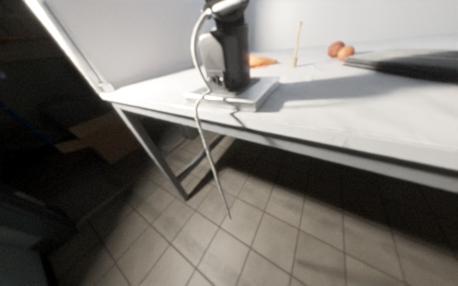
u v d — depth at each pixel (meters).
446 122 0.129
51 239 0.719
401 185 0.820
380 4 0.639
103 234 0.789
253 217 0.770
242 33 0.191
